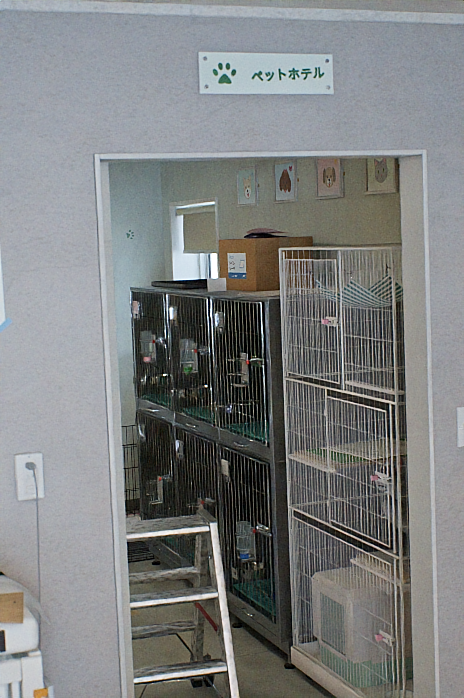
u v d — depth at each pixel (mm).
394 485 4146
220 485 5466
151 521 4481
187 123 3240
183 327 6010
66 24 3099
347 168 5447
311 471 4860
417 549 3702
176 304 5987
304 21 3344
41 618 3194
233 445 5291
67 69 3109
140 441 6610
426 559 3656
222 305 5413
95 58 3134
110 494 3239
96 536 3233
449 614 3669
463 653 3699
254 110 3309
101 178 3309
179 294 5989
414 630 3757
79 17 3110
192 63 3233
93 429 3207
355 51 3409
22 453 3132
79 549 3218
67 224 3139
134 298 6535
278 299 4820
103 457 3224
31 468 3086
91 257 3170
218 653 5219
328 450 4452
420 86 3494
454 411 3621
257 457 5027
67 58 3107
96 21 3127
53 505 3183
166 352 6015
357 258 5421
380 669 4569
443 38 3510
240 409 5484
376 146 3456
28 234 3104
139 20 3170
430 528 3620
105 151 3162
